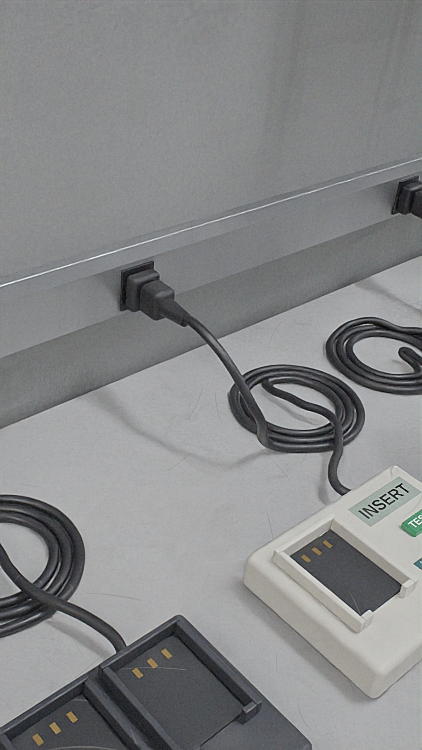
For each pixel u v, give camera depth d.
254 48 0.662
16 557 0.557
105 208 0.639
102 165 0.618
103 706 0.439
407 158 0.871
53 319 0.614
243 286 0.798
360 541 0.543
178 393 0.716
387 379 0.750
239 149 0.705
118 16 0.566
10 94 0.541
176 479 0.631
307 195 0.771
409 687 0.505
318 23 0.696
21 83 0.542
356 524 0.568
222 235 0.693
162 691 0.457
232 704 0.455
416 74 0.819
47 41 0.540
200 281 0.703
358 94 0.775
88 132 0.595
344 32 0.722
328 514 0.573
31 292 0.591
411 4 0.763
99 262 0.634
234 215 0.722
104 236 0.652
